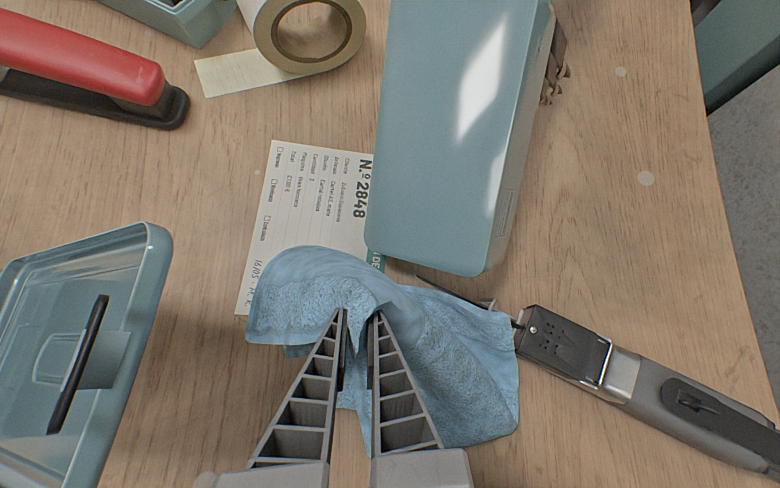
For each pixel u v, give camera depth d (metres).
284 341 0.213
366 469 0.307
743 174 0.432
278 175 0.356
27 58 0.302
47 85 0.345
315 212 0.351
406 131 0.288
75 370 0.128
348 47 0.371
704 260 0.382
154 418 0.302
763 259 0.411
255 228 0.342
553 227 0.374
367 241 0.310
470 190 0.271
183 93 0.357
